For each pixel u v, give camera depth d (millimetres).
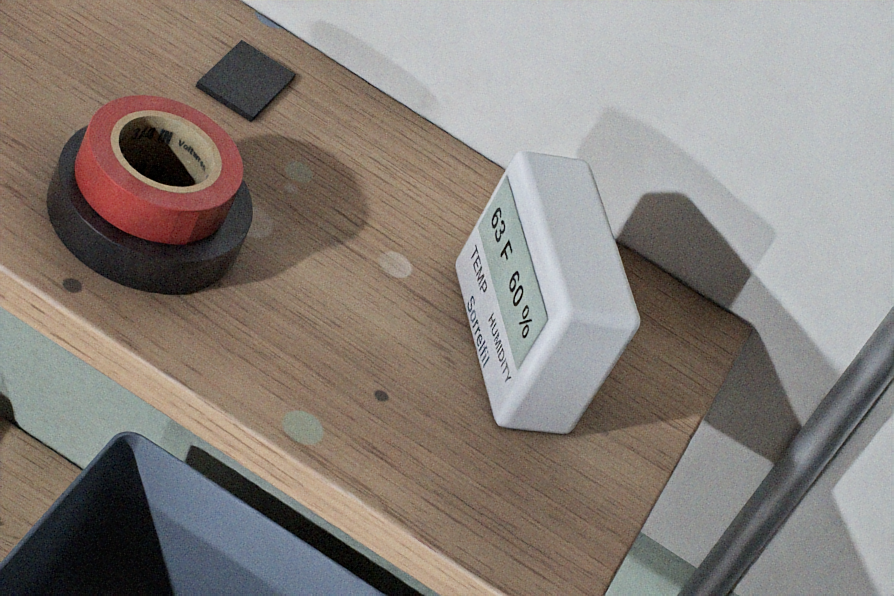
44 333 879
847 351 1004
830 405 999
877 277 978
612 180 1007
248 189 951
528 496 893
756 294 1008
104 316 873
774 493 1035
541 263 886
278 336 900
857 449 1029
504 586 857
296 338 903
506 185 922
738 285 1009
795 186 971
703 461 1069
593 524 896
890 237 965
